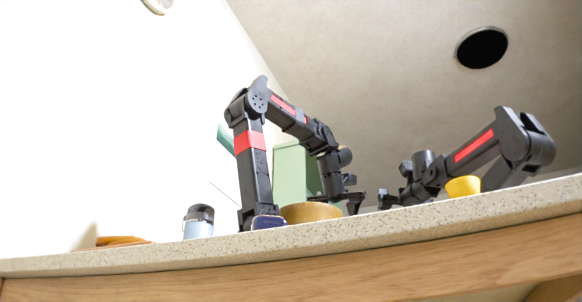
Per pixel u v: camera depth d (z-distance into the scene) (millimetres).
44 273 612
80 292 586
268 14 2269
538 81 2722
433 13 2239
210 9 1965
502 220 385
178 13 1649
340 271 449
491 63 2476
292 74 2719
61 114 965
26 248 789
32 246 805
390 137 3396
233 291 488
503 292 752
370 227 423
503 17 2231
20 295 640
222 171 1749
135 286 550
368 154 3640
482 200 388
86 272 582
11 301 642
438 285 399
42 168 878
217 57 1940
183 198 1433
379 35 2404
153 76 1399
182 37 1647
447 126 3248
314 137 978
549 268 360
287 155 2337
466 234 418
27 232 801
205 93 1753
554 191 361
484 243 401
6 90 810
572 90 2792
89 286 585
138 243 558
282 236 458
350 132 3331
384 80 2766
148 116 1329
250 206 738
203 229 981
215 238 493
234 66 2119
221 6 2106
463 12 2219
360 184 4168
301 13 2263
